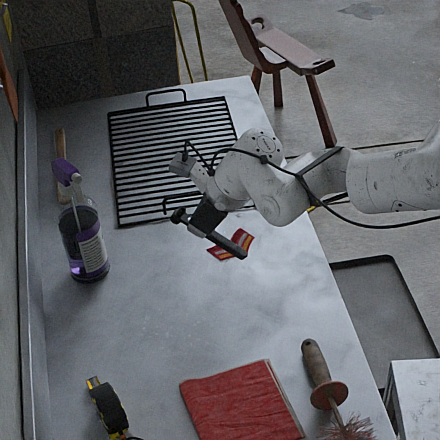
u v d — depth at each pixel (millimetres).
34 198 1475
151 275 1392
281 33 2790
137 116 1678
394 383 1431
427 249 2633
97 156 1615
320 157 1081
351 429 1076
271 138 1083
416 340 2392
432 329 2421
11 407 1033
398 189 933
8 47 1557
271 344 1286
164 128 1649
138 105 1725
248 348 1283
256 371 1245
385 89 3239
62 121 1705
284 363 1261
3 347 1047
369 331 2421
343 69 3347
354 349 1272
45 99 1914
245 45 2617
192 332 1309
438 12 3679
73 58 1829
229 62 3417
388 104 3167
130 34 1812
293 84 3281
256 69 2728
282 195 1063
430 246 2641
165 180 1552
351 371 1246
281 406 1203
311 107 3167
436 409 1386
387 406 1520
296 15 3680
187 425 1199
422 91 3225
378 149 2977
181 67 3410
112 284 1384
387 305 2482
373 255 2624
